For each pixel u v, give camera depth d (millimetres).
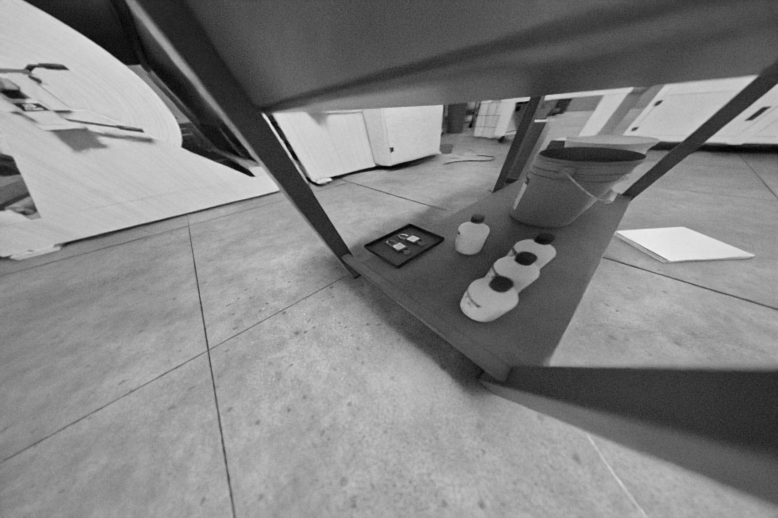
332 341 500
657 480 290
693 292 559
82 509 299
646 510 270
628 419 108
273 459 332
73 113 815
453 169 1863
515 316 367
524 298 399
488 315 313
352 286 658
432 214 1080
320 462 325
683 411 90
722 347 435
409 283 454
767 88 472
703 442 79
